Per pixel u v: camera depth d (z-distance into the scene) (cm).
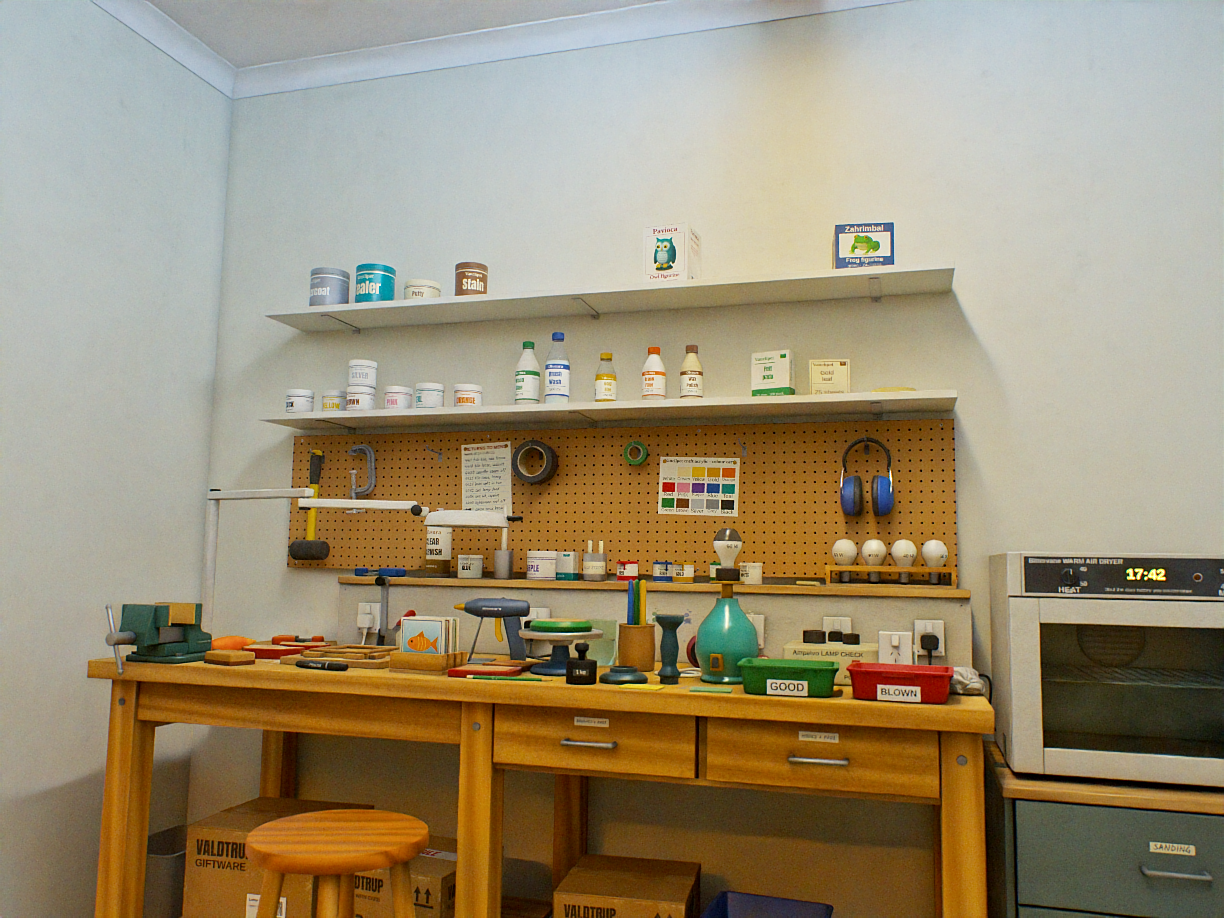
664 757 181.1
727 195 258.4
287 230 298.3
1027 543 227.8
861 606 220.8
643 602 213.6
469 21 274.2
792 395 227.6
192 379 290.9
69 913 245.6
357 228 291.0
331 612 279.5
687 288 239.6
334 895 156.8
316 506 235.4
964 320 237.3
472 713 193.7
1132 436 223.8
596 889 203.3
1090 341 228.5
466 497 267.8
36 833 236.7
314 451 278.3
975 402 234.5
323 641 265.9
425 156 286.8
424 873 205.7
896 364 240.9
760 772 175.7
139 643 206.3
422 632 201.4
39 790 237.6
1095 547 223.5
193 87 293.1
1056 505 226.9
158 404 277.5
